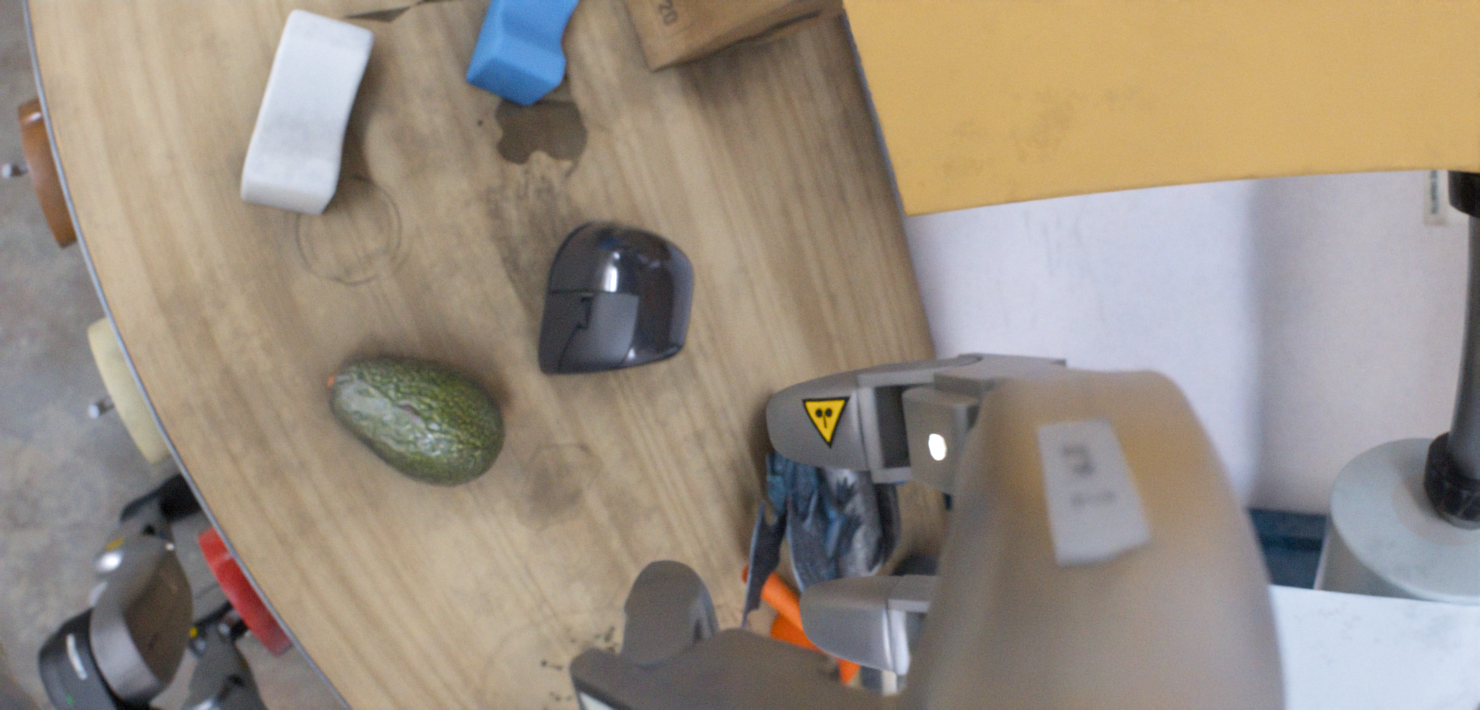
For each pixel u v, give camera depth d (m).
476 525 0.394
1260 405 0.548
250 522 0.292
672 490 0.509
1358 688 0.148
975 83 0.142
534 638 0.422
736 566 0.561
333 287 0.326
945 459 0.124
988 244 0.682
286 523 0.307
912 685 0.056
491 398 0.348
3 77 0.532
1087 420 0.073
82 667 0.299
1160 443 0.064
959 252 0.710
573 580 0.445
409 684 0.356
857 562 0.525
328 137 0.290
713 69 0.526
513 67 0.354
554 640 0.433
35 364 0.639
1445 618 0.120
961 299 0.738
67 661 0.293
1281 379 0.522
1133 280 0.590
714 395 0.538
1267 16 0.093
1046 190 0.143
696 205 0.519
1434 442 0.147
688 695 0.081
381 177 0.342
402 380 0.314
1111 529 0.055
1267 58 0.097
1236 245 0.504
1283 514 0.546
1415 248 0.384
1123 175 0.129
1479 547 0.123
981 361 0.138
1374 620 0.138
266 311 0.299
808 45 0.613
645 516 0.491
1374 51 0.081
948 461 0.123
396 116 0.345
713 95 0.527
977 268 0.705
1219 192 0.494
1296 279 0.476
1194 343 0.573
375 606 0.343
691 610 0.108
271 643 0.339
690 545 0.523
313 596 0.316
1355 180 0.402
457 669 0.380
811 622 0.173
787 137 0.593
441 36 0.359
